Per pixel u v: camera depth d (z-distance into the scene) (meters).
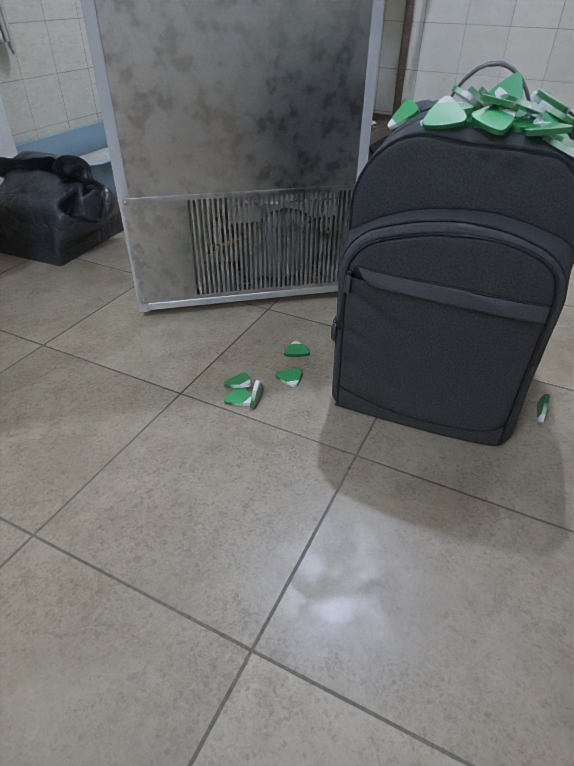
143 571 0.643
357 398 0.854
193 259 1.052
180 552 0.665
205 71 0.858
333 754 0.495
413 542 0.681
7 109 1.674
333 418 0.868
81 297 1.177
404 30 1.854
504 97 0.654
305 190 1.016
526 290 0.639
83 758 0.490
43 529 0.689
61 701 0.528
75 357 0.995
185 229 1.011
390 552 0.669
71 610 0.603
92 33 0.795
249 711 0.523
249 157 0.957
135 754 0.493
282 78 0.889
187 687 0.540
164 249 1.026
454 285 0.665
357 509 0.722
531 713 0.525
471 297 0.666
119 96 0.853
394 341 0.753
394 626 0.593
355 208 0.702
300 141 0.959
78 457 0.792
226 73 0.866
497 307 0.662
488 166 0.621
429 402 0.802
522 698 0.536
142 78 0.845
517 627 0.594
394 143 0.644
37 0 1.660
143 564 0.651
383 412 0.851
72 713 0.519
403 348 0.755
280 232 1.071
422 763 0.490
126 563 0.651
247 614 0.602
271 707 0.526
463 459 0.799
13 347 1.019
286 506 0.724
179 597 0.617
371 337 0.765
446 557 0.664
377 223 0.678
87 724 0.512
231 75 0.870
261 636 0.582
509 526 0.703
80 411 0.874
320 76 0.901
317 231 1.075
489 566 0.655
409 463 0.791
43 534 0.683
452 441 0.829
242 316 1.122
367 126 0.970
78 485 0.749
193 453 0.801
